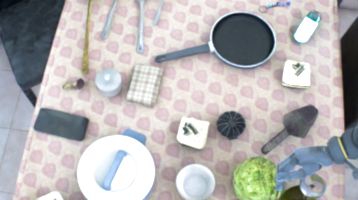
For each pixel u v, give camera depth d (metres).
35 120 1.238
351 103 1.389
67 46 1.341
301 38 1.339
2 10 1.758
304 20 1.354
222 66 1.321
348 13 2.329
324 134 1.236
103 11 1.397
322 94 1.289
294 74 1.269
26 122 2.033
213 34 1.357
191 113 1.257
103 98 1.271
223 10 1.406
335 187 1.173
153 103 1.254
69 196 1.151
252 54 1.338
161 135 1.227
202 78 1.303
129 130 1.167
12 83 2.116
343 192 1.167
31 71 1.639
